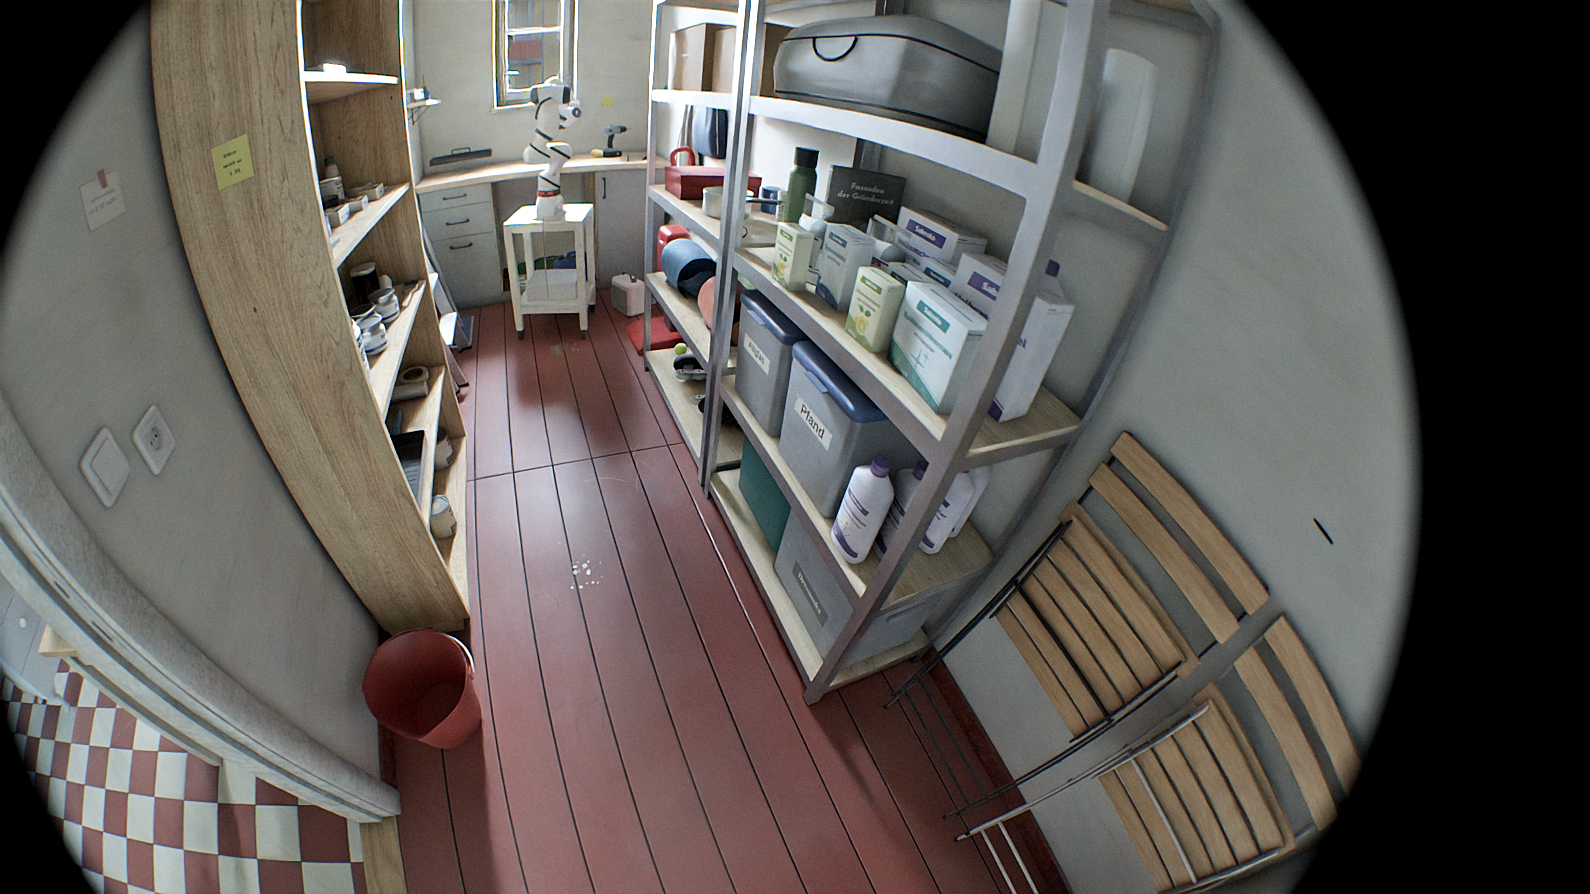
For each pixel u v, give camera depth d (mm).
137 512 409
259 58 371
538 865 959
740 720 1300
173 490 504
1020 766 1042
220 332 627
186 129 374
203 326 600
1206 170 411
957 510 991
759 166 1842
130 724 859
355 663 1081
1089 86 317
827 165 1429
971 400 628
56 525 236
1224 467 525
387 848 908
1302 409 361
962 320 674
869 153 1190
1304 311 322
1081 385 808
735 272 1350
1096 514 818
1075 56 302
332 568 1087
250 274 596
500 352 2648
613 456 2067
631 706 1313
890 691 1370
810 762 1211
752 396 1411
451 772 1105
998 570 1116
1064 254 765
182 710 436
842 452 1021
